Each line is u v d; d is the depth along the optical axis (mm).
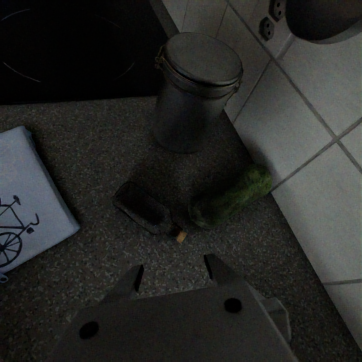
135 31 512
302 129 296
